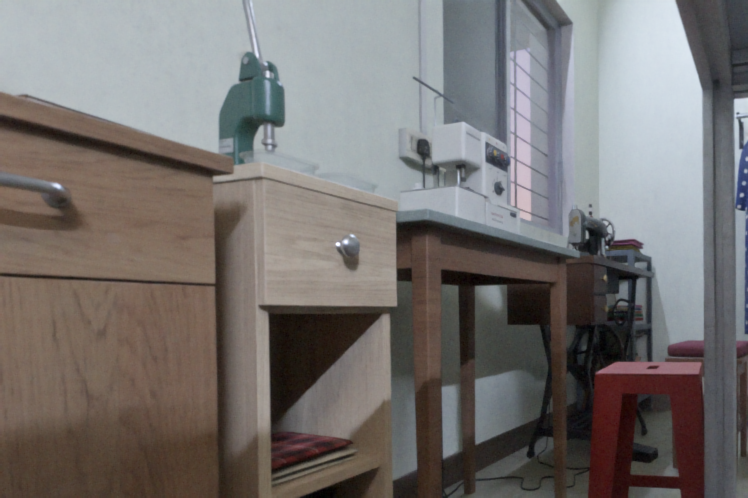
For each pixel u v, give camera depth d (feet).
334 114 4.483
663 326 10.564
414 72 5.467
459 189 3.949
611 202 10.908
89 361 1.708
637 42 10.678
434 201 3.985
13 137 1.547
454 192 3.922
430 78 5.717
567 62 9.717
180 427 1.953
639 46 10.665
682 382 3.443
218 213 2.386
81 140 1.696
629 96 10.750
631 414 4.325
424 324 3.289
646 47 10.615
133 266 1.821
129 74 3.103
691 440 3.412
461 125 4.283
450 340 6.050
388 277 3.018
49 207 1.622
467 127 4.328
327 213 2.612
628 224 10.788
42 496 1.601
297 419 3.297
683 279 10.416
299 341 3.283
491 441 6.823
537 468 6.650
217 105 3.564
